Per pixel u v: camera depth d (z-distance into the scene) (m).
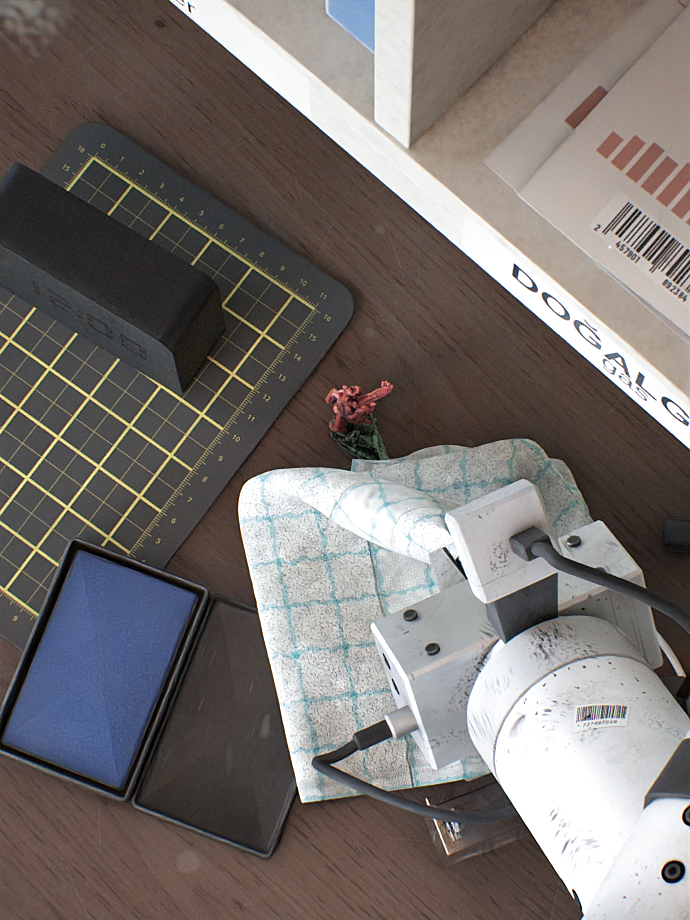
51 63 1.235
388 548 1.096
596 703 0.895
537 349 1.192
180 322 1.111
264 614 1.138
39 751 1.123
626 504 1.171
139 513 1.168
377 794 0.951
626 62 0.812
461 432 1.181
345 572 1.147
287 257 1.202
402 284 1.202
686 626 0.890
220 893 1.122
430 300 1.199
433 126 0.808
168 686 1.130
